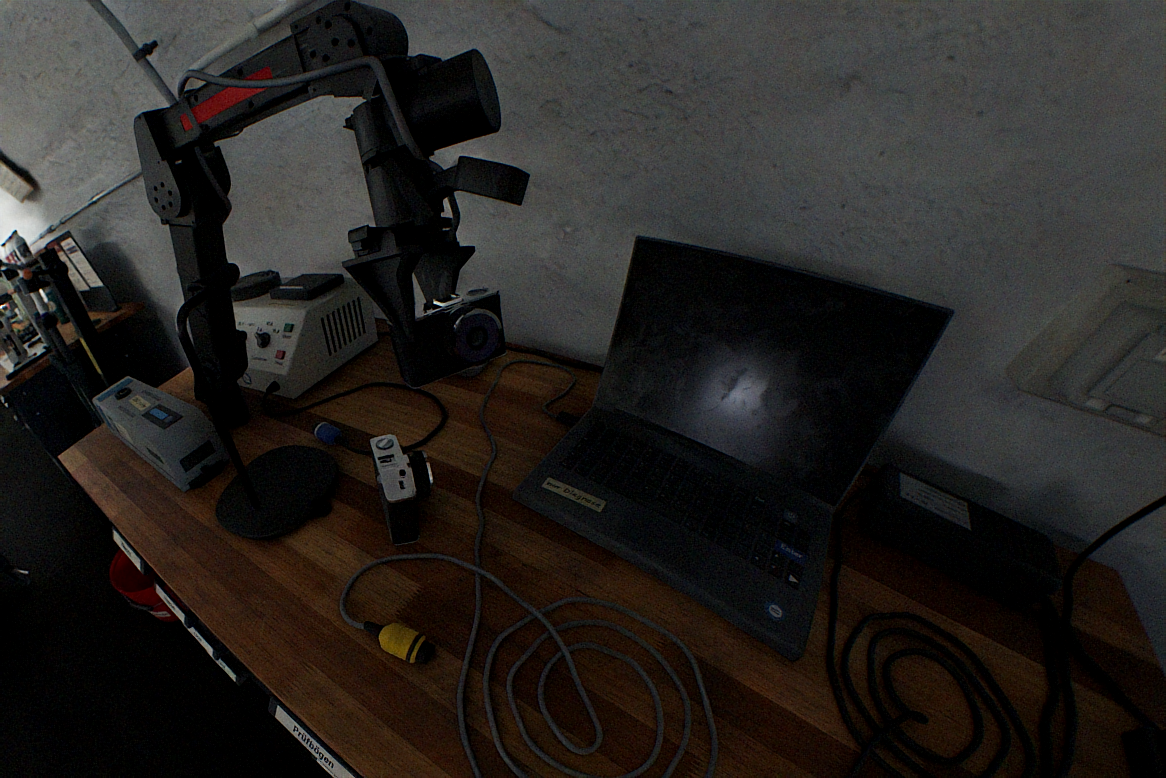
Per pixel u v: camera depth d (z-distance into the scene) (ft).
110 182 3.636
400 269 0.935
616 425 1.523
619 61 0.906
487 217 1.903
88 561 6.272
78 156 3.414
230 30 1.572
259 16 1.374
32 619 5.758
